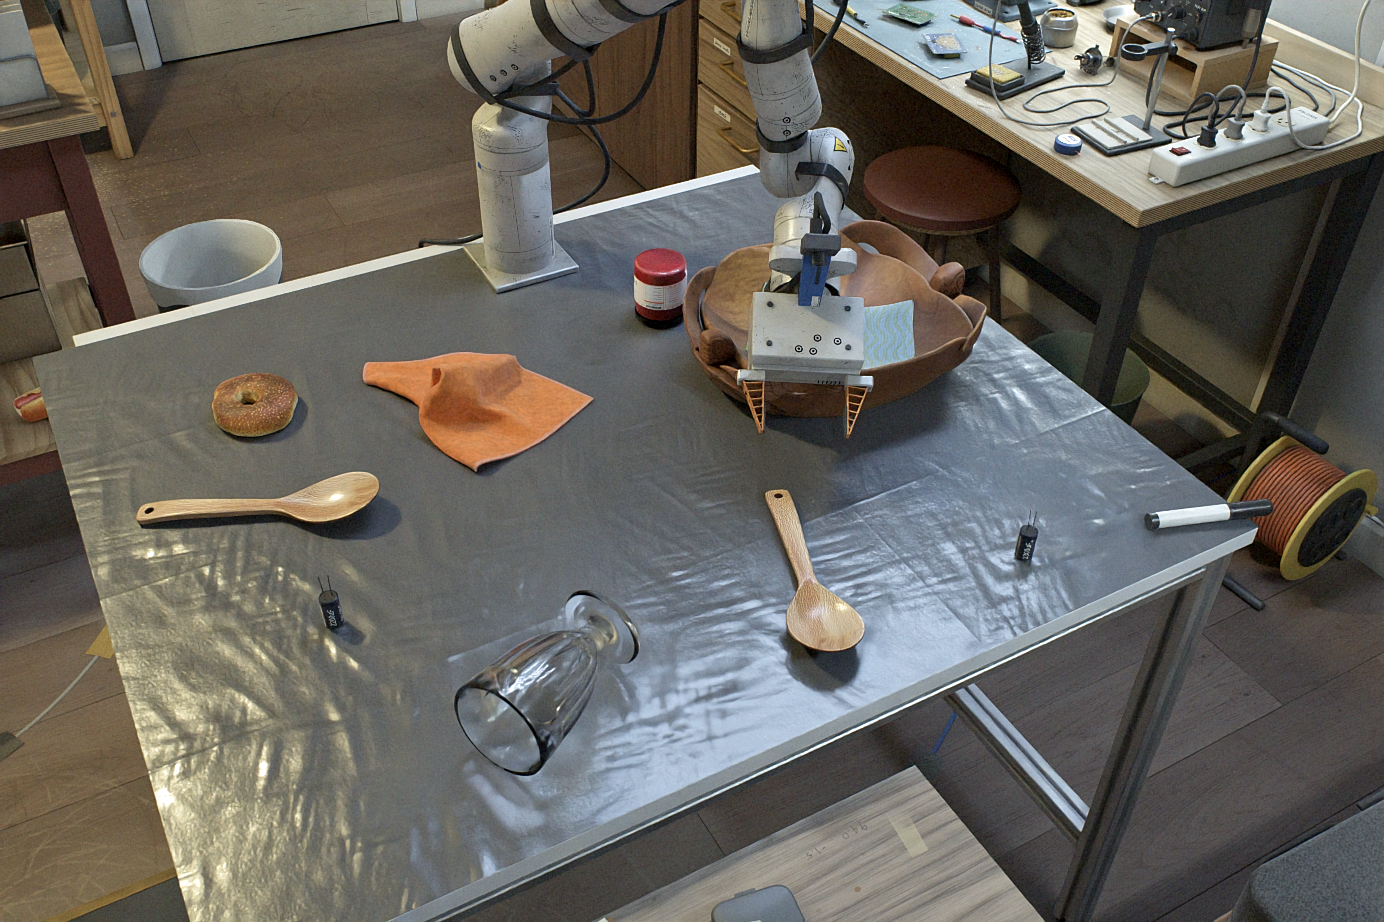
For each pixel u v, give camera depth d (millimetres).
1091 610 1278
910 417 1490
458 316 1637
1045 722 2156
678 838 1977
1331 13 2180
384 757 1117
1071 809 1777
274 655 1204
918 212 2476
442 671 1192
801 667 1201
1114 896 1911
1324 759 2106
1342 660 2269
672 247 1772
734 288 1595
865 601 1266
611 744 1131
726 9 2663
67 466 1406
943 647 1222
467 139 3757
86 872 1921
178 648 1209
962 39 2317
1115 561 1313
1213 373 2656
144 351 1571
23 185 1968
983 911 1072
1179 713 2174
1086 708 2180
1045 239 2980
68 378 1528
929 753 2102
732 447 1445
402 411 1487
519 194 1624
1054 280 2891
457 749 1125
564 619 1243
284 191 3508
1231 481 2633
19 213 1989
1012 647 1242
